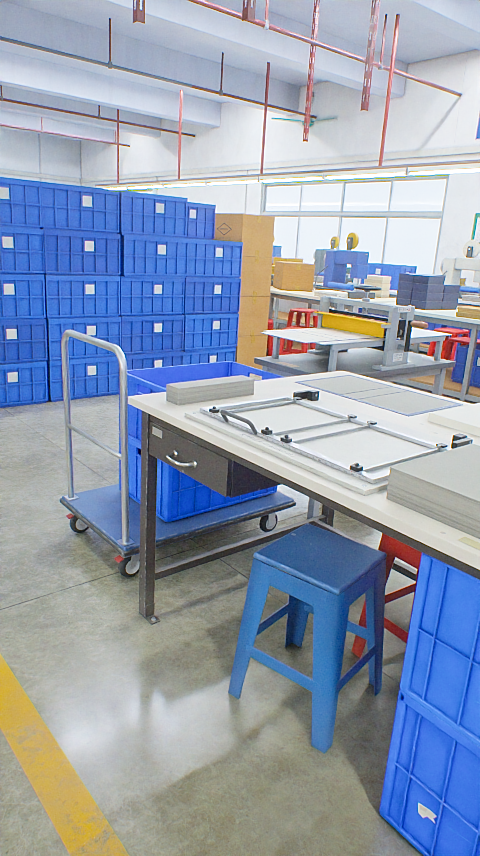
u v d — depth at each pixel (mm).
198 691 1785
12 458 3499
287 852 1328
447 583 1193
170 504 2424
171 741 1602
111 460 3564
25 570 2360
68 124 13787
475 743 1183
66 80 9560
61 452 3642
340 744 1626
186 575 2396
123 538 2267
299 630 1993
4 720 1635
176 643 1990
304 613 1958
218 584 2348
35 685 1768
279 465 1399
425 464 1252
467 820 1232
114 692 1760
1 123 12195
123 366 2068
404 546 1803
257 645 2006
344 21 6908
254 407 1794
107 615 2114
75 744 1573
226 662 1915
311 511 2909
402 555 1813
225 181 9204
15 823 1355
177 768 1521
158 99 10587
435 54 7848
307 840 1358
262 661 1689
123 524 2249
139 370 2620
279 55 6977
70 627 2037
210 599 2246
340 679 1597
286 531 2480
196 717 1687
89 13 7162
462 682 1197
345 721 1707
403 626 2157
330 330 3101
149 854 1305
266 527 2768
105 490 2733
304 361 3009
